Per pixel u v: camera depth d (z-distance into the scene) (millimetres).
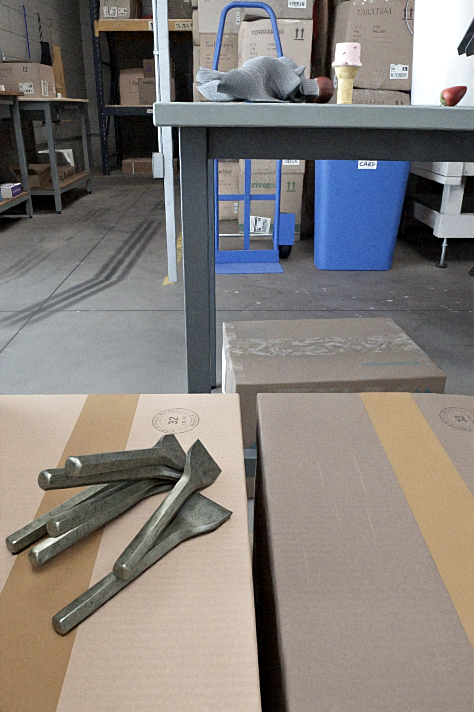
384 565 470
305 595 440
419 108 701
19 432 657
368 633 407
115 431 661
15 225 3882
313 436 655
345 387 1072
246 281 2662
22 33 4944
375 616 421
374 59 2835
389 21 2759
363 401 732
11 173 4737
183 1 5942
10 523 513
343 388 1072
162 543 471
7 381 1684
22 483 568
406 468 597
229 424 677
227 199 2816
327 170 2613
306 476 584
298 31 2971
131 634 405
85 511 457
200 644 398
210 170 1375
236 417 692
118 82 7306
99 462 432
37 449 625
